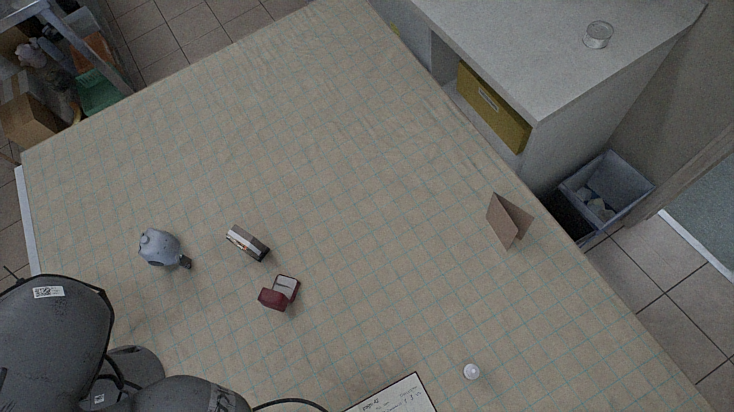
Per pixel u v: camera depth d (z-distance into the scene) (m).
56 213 1.258
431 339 0.957
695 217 1.751
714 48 1.070
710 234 1.714
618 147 1.574
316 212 1.132
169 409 0.443
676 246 1.714
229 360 1.003
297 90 1.318
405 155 1.165
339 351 0.975
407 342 0.962
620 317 0.919
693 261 1.681
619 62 1.057
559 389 0.879
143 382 0.947
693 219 1.748
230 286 1.081
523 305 0.958
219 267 1.107
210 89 1.374
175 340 1.043
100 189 1.271
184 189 1.226
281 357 0.989
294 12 1.466
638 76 1.200
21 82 2.188
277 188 1.181
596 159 1.561
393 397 0.907
